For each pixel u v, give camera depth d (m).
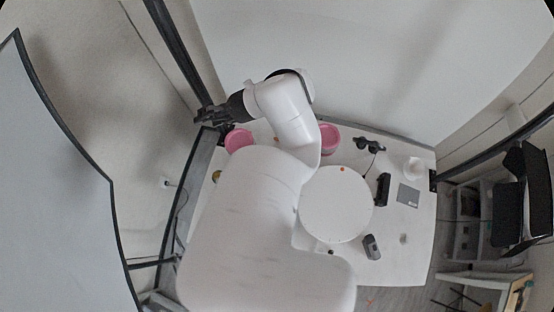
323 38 0.545
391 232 0.658
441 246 1.207
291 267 0.113
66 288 0.121
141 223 1.068
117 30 0.543
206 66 0.917
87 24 0.366
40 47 0.196
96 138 0.641
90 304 0.161
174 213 1.472
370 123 0.918
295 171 0.180
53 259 0.122
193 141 1.612
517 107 0.336
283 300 0.094
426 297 1.052
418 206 0.682
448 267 1.116
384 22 0.405
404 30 0.398
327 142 0.745
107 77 0.608
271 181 0.155
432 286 1.082
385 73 0.593
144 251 1.100
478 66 0.335
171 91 1.145
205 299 0.092
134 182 0.975
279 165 0.168
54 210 0.165
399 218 0.674
